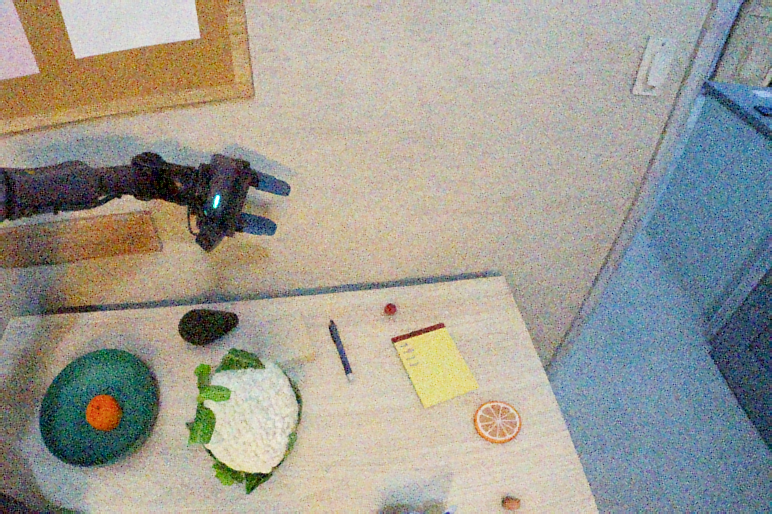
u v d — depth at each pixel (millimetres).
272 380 627
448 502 619
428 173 799
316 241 871
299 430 698
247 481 590
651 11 621
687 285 1916
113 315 841
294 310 874
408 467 660
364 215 844
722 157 1626
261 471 595
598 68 690
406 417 722
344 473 650
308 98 665
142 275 860
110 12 501
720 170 1647
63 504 565
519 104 724
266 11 562
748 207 1517
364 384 764
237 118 668
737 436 1375
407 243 912
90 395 704
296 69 630
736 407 1462
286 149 721
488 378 777
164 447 657
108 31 518
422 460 668
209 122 663
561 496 619
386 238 893
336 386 760
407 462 666
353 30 602
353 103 683
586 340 1716
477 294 916
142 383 718
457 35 627
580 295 1146
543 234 956
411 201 838
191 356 787
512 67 674
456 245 938
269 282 930
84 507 567
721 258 1688
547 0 600
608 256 1038
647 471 1311
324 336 833
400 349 810
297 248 876
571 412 1491
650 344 1696
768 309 1340
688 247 1896
